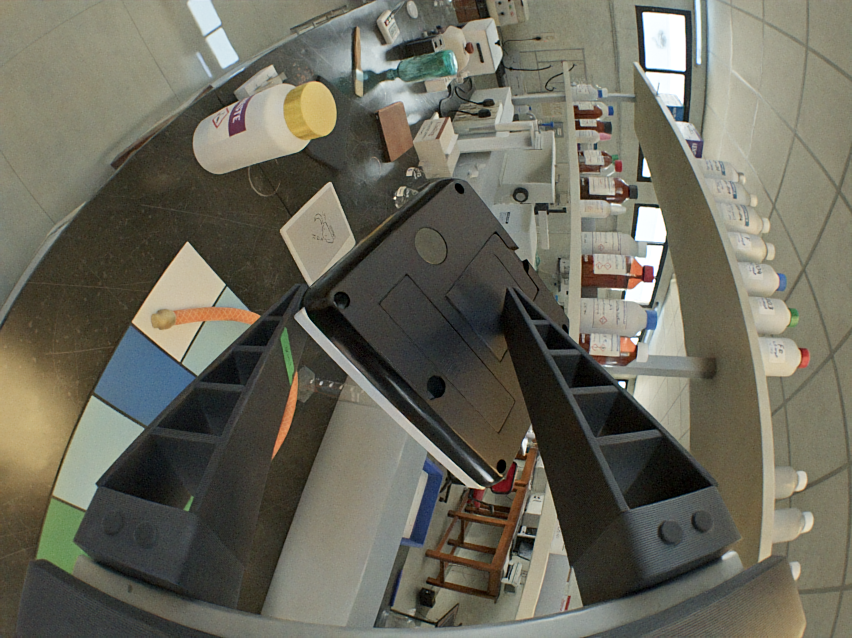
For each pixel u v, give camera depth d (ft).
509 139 3.390
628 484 0.226
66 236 0.776
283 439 1.740
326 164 1.986
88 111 2.306
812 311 3.591
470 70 3.879
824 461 2.700
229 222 1.439
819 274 3.374
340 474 1.955
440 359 0.343
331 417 2.203
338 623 1.417
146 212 1.060
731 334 1.588
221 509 0.165
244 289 1.555
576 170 2.462
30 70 1.464
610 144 9.895
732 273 1.595
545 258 14.810
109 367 0.951
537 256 14.316
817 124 2.746
